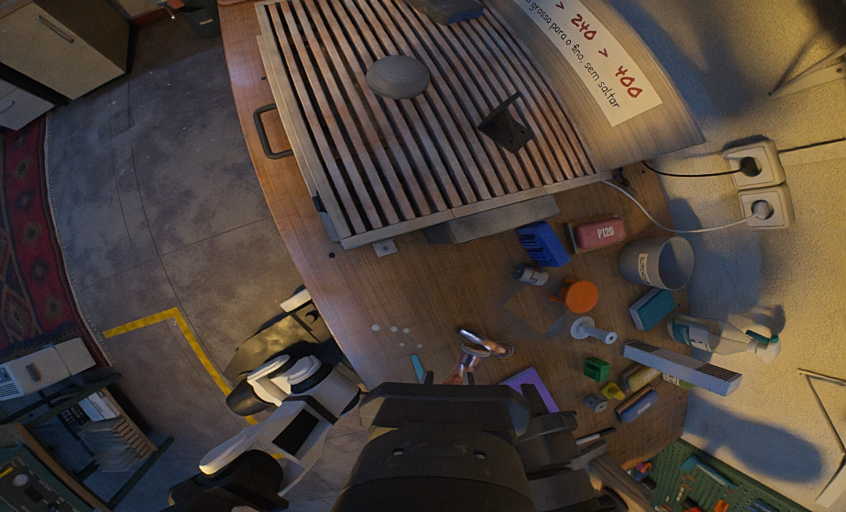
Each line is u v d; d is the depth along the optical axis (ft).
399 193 0.852
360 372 1.272
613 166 0.920
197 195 3.649
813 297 0.812
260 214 3.855
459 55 0.874
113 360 3.358
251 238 3.846
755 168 0.894
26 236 2.833
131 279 3.463
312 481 4.094
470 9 0.784
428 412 0.529
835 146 0.506
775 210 0.867
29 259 2.865
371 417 0.599
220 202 3.728
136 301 3.488
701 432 1.701
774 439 0.964
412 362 1.304
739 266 1.270
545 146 0.934
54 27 1.278
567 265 1.440
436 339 1.330
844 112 0.420
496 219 0.905
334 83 0.795
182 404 3.643
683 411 1.801
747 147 0.875
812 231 0.765
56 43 1.506
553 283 1.429
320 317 3.400
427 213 0.869
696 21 0.732
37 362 2.086
